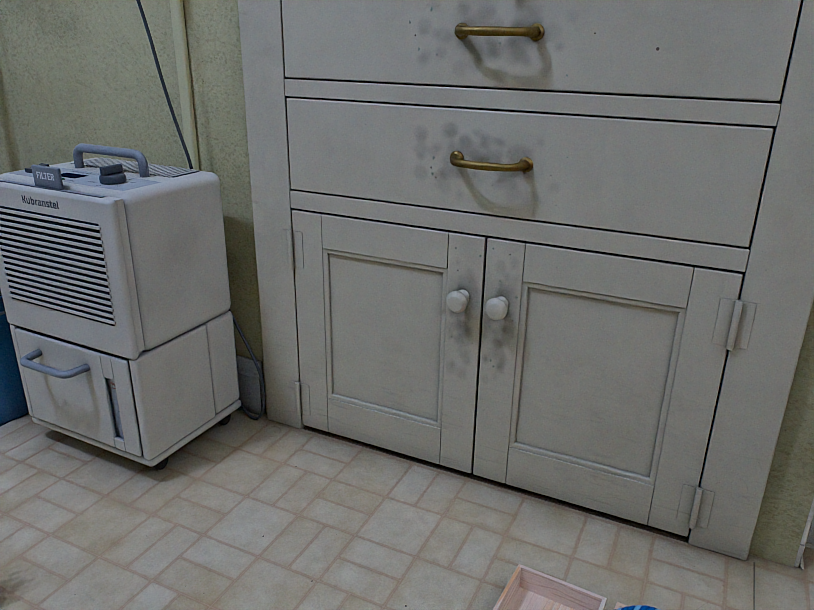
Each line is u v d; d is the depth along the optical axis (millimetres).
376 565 957
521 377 1045
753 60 769
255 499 1088
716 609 892
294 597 900
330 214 1099
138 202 977
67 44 1244
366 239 1077
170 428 1122
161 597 897
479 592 913
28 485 1112
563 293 970
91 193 985
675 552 990
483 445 1109
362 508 1071
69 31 1232
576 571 952
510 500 1096
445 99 943
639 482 1008
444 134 961
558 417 1040
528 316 1006
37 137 1362
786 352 857
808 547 1004
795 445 910
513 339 1020
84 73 1249
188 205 1067
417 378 1132
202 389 1176
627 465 1015
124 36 1180
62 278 1033
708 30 779
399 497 1098
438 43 921
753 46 765
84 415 1130
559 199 919
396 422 1174
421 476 1151
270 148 1099
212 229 1126
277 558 966
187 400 1146
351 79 996
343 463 1183
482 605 893
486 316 1027
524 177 930
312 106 1039
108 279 988
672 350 924
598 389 995
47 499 1080
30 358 1106
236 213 1201
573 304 969
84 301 1029
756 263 838
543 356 1017
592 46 838
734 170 815
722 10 766
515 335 1017
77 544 986
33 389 1175
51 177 995
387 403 1178
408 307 1093
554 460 1059
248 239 1209
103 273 988
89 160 1191
